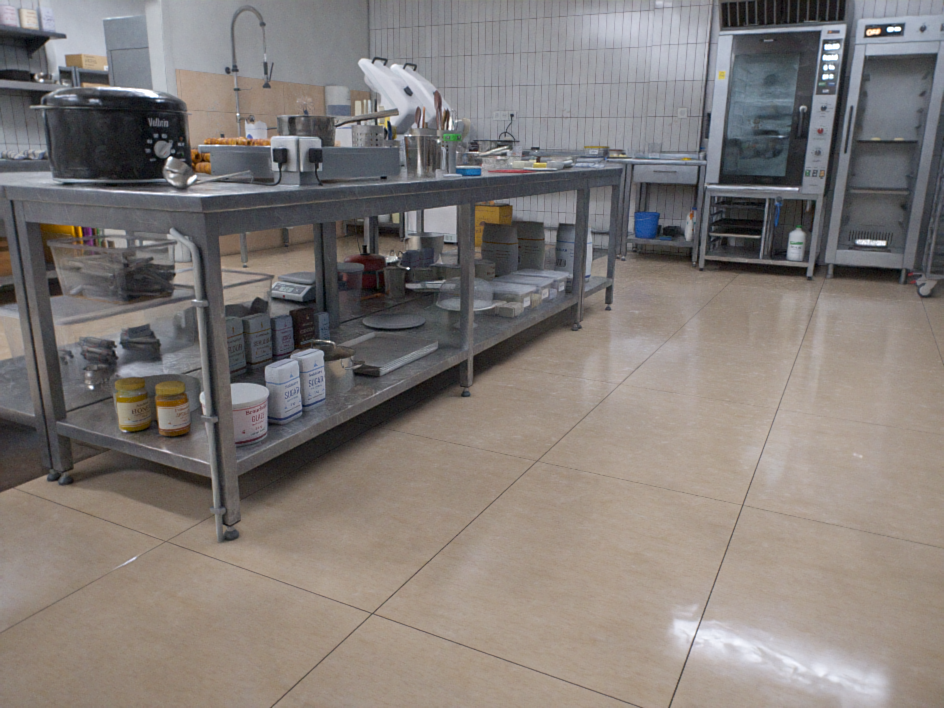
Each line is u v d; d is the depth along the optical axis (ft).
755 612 5.240
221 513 5.963
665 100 21.865
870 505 6.846
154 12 18.628
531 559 5.877
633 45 22.140
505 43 23.935
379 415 8.966
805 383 10.410
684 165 21.792
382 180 7.803
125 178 6.097
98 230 15.834
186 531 6.233
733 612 5.236
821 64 17.334
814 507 6.794
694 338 12.808
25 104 15.927
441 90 25.353
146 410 6.631
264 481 7.174
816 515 6.645
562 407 9.323
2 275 14.073
